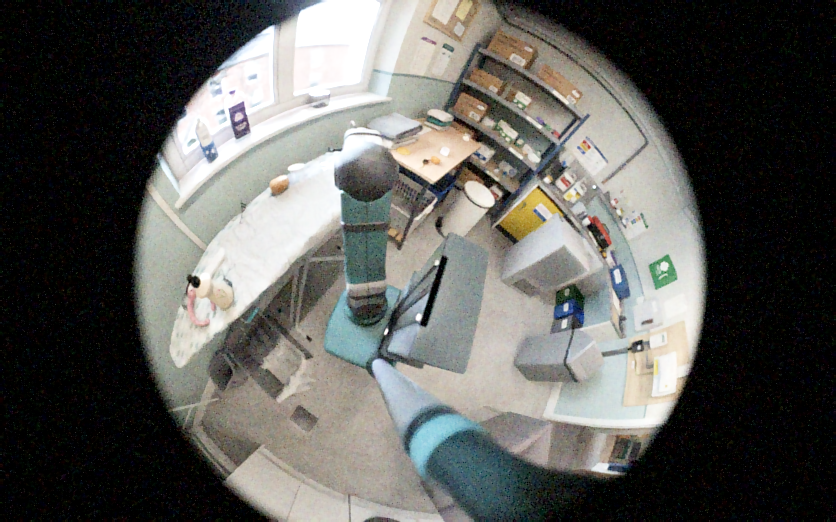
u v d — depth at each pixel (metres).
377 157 0.194
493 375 1.416
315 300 1.219
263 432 0.649
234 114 0.217
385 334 0.559
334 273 1.346
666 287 0.630
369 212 0.248
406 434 0.090
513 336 1.643
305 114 0.482
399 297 0.672
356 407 1.012
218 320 0.294
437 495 0.547
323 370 1.048
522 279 1.802
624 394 0.647
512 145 1.439
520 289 1.870
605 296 1.543
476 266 0.315
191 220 0.274
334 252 1.410
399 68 0.593
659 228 0.826
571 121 0.977
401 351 0.274
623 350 0.926
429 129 1.125
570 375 0.983
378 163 0.197
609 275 1.328
